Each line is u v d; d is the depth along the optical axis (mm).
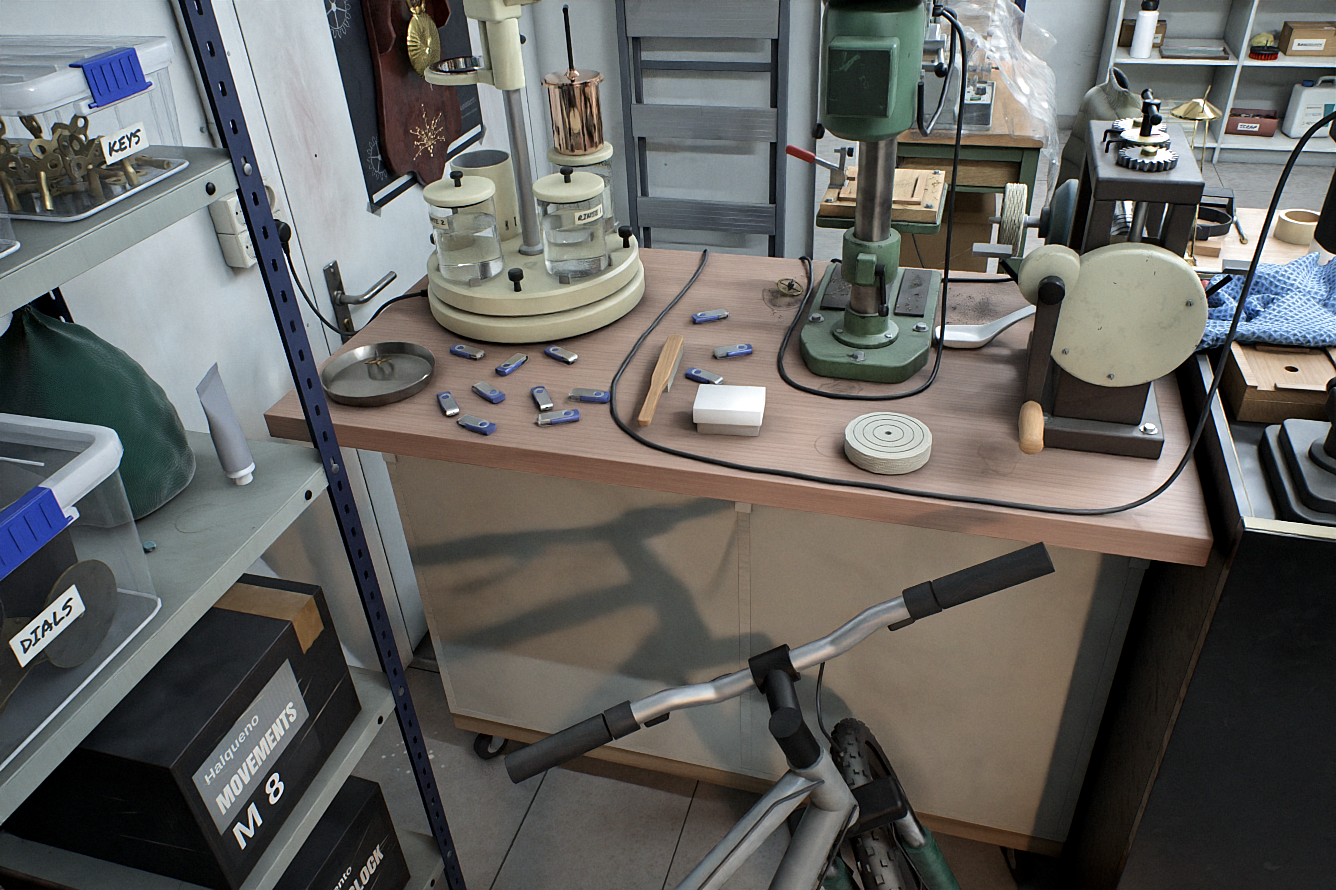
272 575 1791
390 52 1908
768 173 2567
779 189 2499
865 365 1323
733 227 2590
